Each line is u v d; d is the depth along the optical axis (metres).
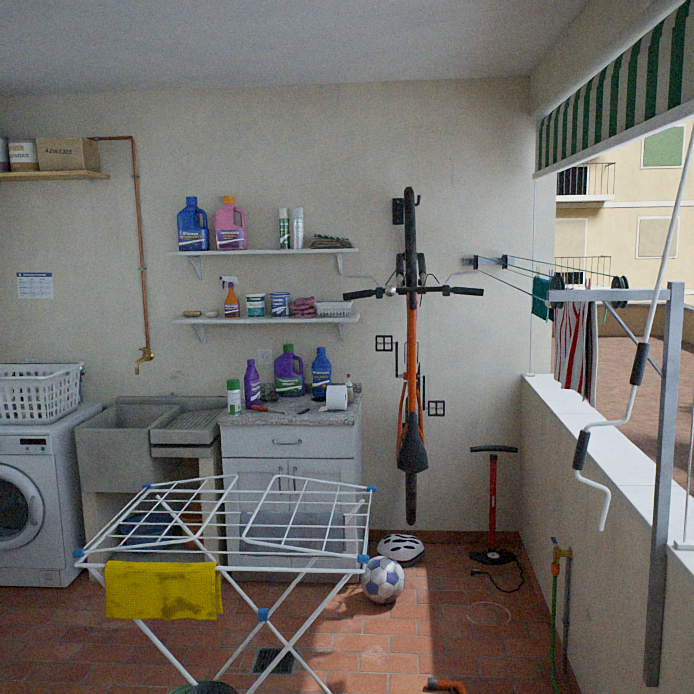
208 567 1.712
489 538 3.567
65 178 3.506
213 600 1.718
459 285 3.507
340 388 3.237
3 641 2.913
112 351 3.724
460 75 3.267
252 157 3.478
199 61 2.914
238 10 2.270
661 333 10.893
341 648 2.813
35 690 2.588
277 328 3.625
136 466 3.229
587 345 1.924
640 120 1.837
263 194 3.506
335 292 3.566
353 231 3.502
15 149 3.365
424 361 3.592
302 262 3.552
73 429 3.403
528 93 3.316
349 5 2.242
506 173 3.390
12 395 3.595
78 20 2.340
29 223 3.635
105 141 3.525
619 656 1.980
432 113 3.368
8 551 3.313
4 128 3.556
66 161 3.328
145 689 2.581
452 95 3.346
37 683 2.629
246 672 2.670
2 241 3.665
